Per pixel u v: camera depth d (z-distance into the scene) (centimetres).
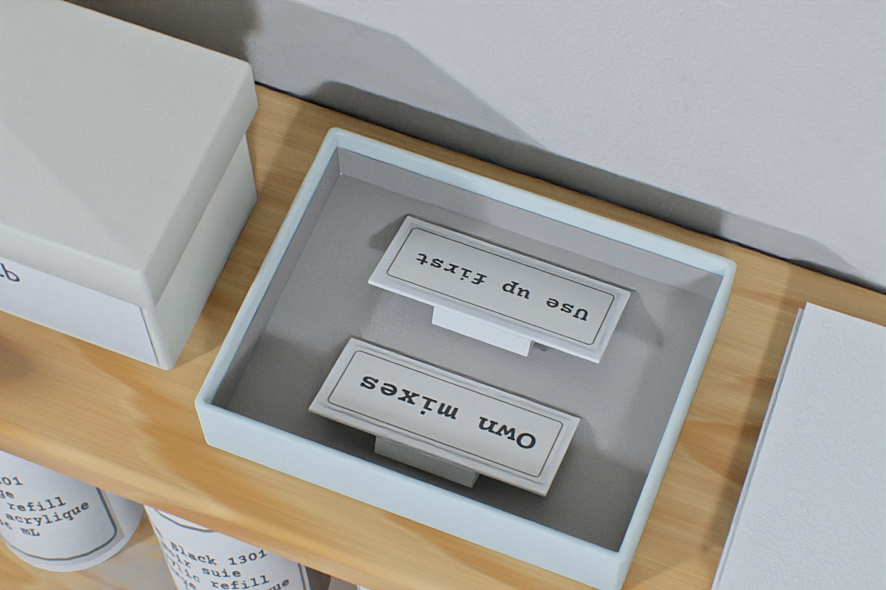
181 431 51.9
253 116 50.9
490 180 52.4
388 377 51.7
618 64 49.4
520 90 52.1
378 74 54.1
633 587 50.0
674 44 47.8
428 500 49.1
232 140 50.0
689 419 52.0
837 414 50.9
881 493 49.9
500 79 52.0
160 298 49.8
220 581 67.9
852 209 51.0
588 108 51.6
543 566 50.0
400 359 52.2
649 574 50.1
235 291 53.7
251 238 54.4
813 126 48.6
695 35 47.2
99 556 75.0
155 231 47.5
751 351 52.8
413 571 50.2
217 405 50.9
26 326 53.3
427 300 52.0
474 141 55.2
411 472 50.9
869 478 50.1
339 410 50.7
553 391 51.9
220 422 49.9
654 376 52.0
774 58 46.8
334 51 53.9
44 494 68.8
